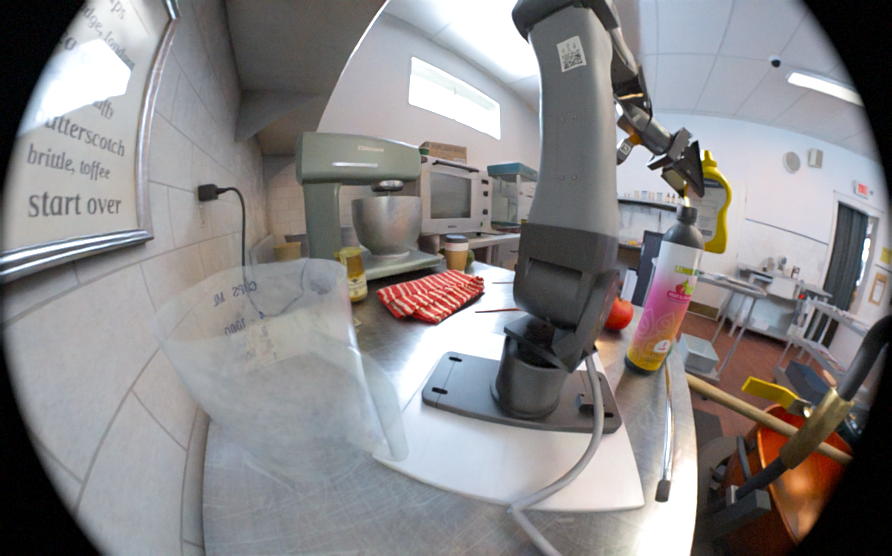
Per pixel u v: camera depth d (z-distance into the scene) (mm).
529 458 102
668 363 145
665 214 1782
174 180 97
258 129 322
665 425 92
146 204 54
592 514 52
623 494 53
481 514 71
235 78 187
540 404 128
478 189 1219
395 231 509
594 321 97
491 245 1328
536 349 129
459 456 109
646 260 1399
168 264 94
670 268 137
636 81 148
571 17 59
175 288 103
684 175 179
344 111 1027
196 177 146
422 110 1409
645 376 158
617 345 226
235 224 341
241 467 64
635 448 86
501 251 1398
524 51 1233
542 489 70
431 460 106
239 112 268
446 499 82
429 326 308
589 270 97
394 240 520
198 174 151
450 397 157
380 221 484
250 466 69
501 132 2149
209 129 155
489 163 2118
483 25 967
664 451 64
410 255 611
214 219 220
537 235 126
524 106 2388
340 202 1213
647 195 1932
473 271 592
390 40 988
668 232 141
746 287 404
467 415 144
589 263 97
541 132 117
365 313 339
